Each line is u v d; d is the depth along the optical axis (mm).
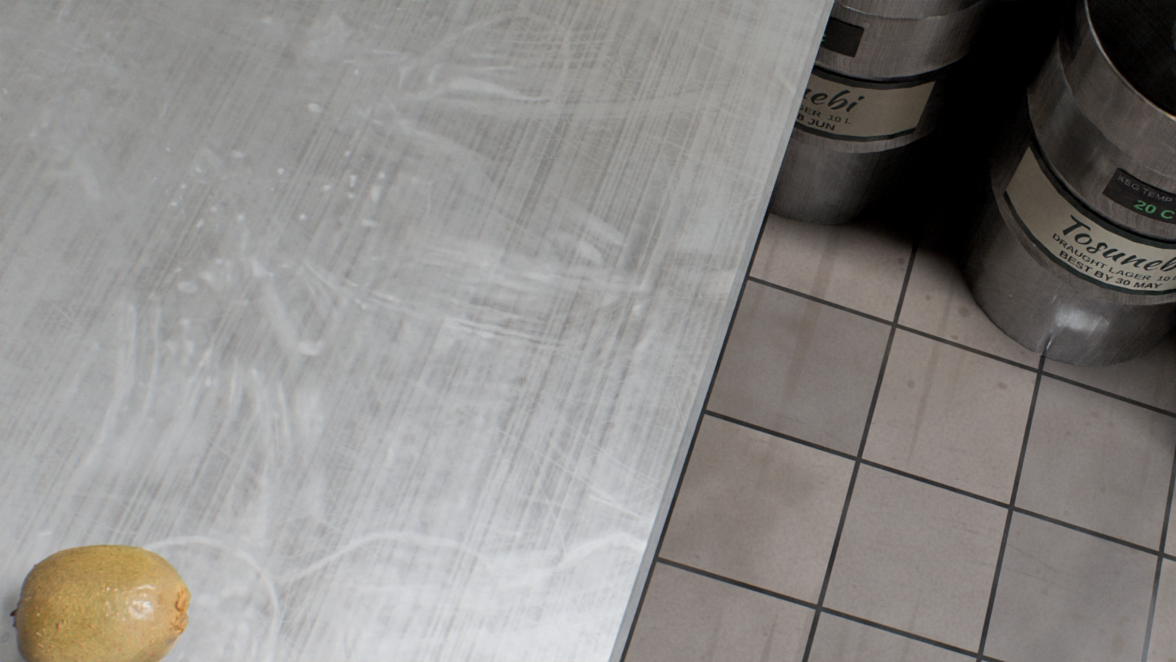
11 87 736
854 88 1558
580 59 815
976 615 1606
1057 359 1752
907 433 1675
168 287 713
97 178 727
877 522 1624
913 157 1710
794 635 1553
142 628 612
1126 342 1728
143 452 679
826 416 1662
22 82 739
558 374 739
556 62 811
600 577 702
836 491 1628
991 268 1709
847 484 1634
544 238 767
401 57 791
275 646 658
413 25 801
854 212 1754
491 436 718
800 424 1651
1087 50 1452
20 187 717
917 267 1766
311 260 734
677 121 813
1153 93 1480
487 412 723
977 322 1753
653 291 768
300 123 763
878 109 1590
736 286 782
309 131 762
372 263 741
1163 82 1484
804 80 845
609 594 700
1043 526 1666
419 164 768
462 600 684
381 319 730
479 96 792
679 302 769
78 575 611
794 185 1699
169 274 715
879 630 1575
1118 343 1724
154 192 731
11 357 683
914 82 1567
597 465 724
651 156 800
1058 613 1628
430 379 723
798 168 1674
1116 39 1499
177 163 739
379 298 734
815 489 1624
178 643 650
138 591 613
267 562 672
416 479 702
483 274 751
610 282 765
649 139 804
